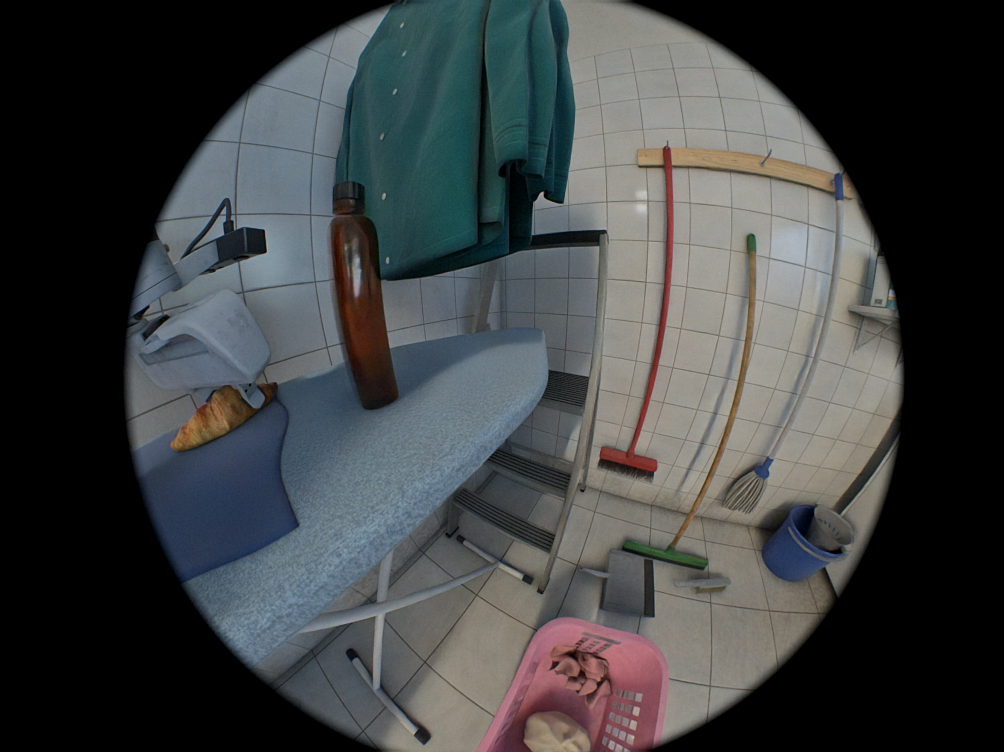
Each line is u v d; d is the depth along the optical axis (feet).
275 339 0.886
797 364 1.262
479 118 0.386
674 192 1.477
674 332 2.052
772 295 1.272
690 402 2.170
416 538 2.286
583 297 2.496
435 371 0.862
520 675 0.737
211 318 0.207
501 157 0.374
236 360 0.278
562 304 2.670
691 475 2.387
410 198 0.582
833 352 0.929
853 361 0.757
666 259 1.695
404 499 0.296
